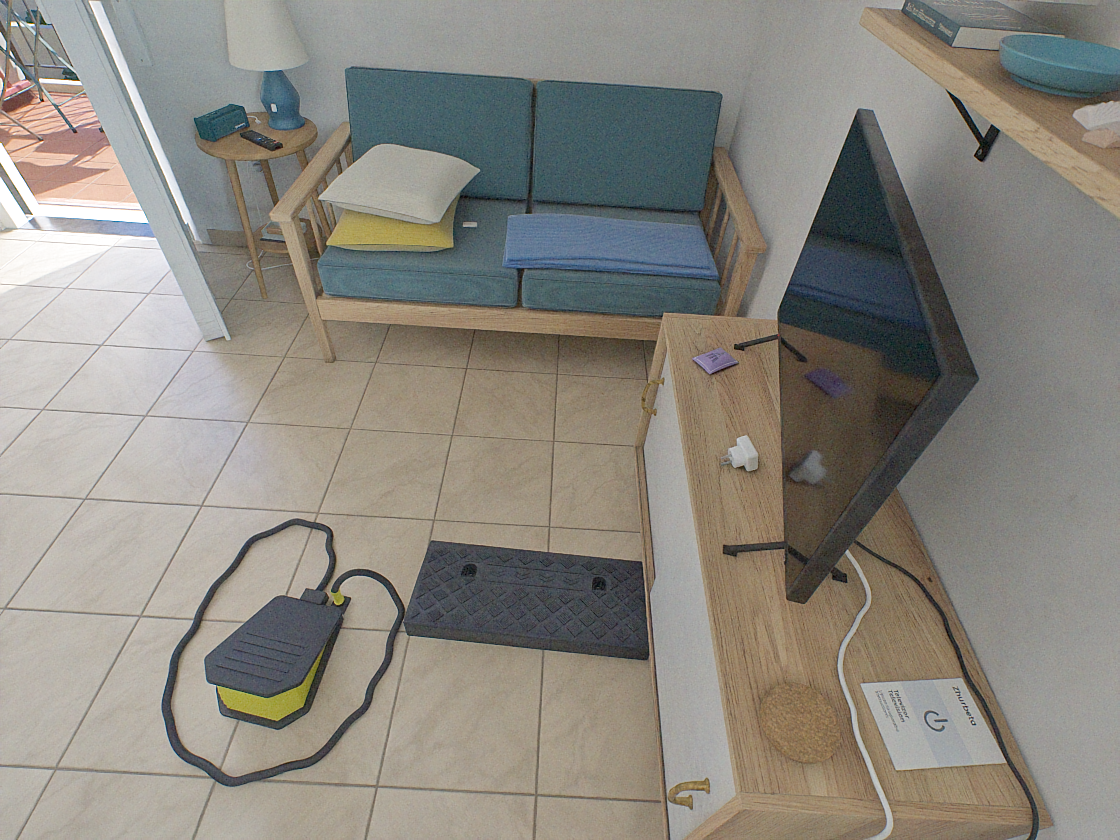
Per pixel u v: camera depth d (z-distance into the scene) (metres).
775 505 1.003
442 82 1.981
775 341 1.325
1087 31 0.722
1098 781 0.650
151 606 1.461
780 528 0.970
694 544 1.007
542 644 1.411
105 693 1.316
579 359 2.210
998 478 0.820
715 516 0.981
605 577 1.542
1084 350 0.700
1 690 1.309
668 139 2.049
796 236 1.568
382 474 1.784
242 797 1.193
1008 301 0.822
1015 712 0.767
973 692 0.799
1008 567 0.793
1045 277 0.762
